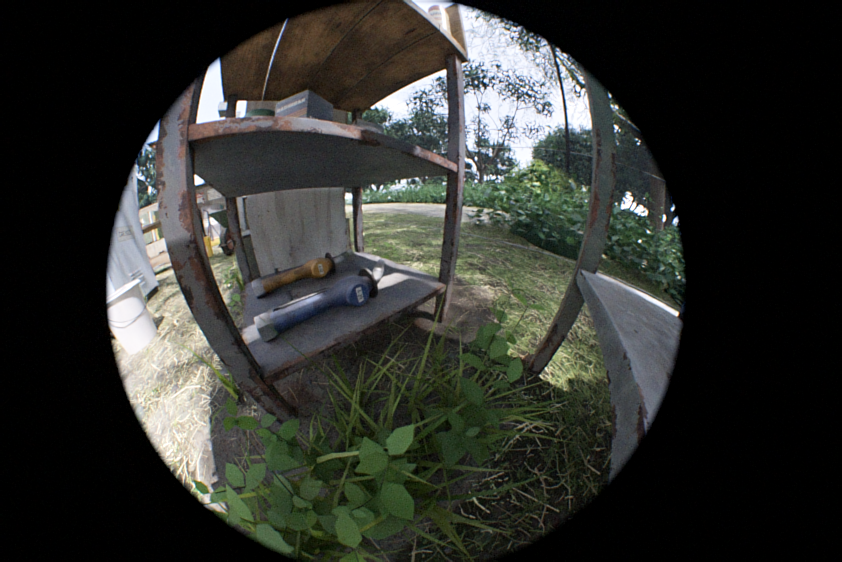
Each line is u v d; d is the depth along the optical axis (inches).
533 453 6.39
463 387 6.46
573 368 11.97
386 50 7.04
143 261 17.64
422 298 16.00
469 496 4.15
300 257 26.41
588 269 7.73
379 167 13.02
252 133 3.65
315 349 9.78
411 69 10.04
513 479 5.26
